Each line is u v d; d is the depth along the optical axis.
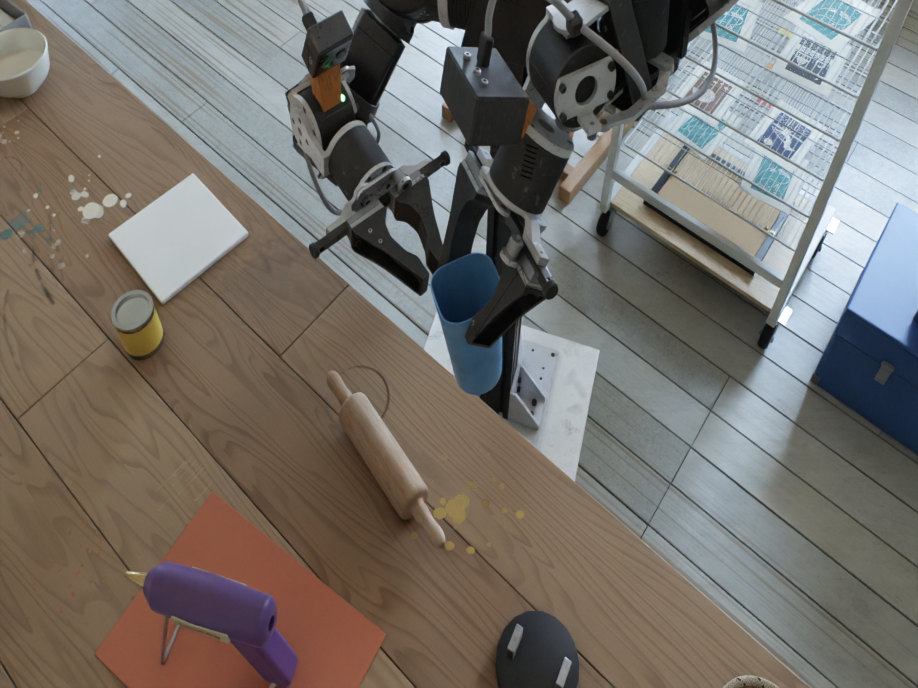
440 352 1.508
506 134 0.546
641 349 2.124
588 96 0.571
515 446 0.890
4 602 0.784
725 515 1.855
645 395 2.042
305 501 0.849
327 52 0.692
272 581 0.797
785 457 1.943
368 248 0.740
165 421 0.903
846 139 1.644
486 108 0.526
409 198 0.744
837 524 1.845
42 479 0.860
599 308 2.203
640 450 1.951
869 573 1.778
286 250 1.054
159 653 0.756
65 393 0.923
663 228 2.199
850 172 2.527
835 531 1.835
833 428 1.991
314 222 2.378
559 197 2.440
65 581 0.797
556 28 0.550
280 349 0.962
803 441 1.969
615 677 0.750
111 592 0.791
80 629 0.770
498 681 0.737
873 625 1.713
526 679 0.737
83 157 1.152
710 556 1.798
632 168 2.336
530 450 0.888
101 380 0.934
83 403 0.916
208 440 0.890
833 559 1.799
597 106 0.580
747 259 1.988
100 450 0.881
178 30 2.922
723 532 1.830
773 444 1.964
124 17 2.965
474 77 0.537
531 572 0.808
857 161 2.557
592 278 2.265
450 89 0.560
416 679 0.747
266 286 1.018
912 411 1.892
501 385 1.369
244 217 1.088
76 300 1.002
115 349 0.960
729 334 2.156
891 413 1.938
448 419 0.909
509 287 0.599
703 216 2.210
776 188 2.028
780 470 1.923
